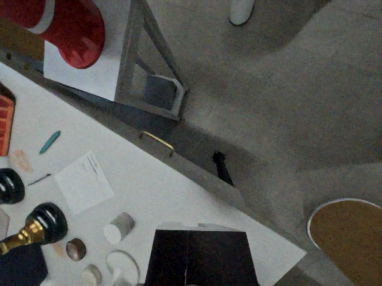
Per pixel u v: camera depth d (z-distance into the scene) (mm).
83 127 260
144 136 354
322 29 689
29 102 295
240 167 909
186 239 69
